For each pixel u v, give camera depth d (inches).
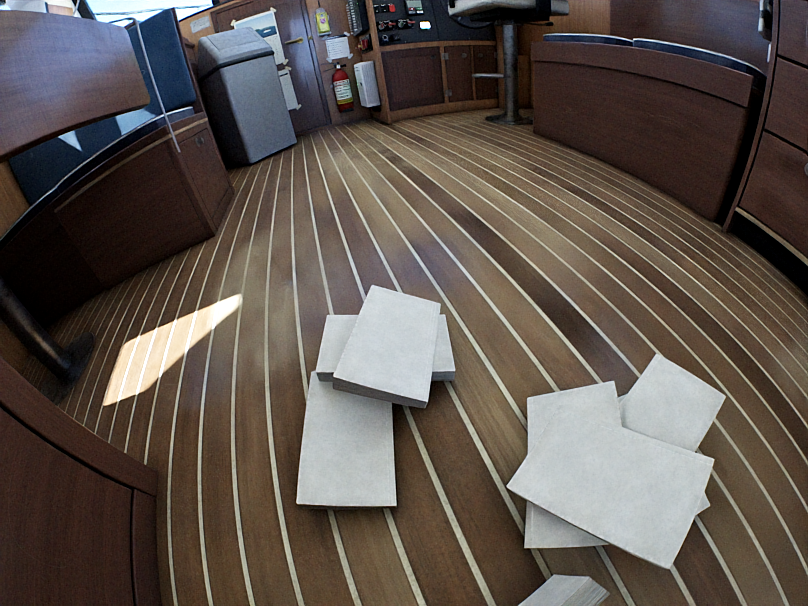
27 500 3.78
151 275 29.41
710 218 24.39
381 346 14.51
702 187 23.91
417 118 67.03
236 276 25.43
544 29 51.12
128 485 9.92
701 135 21.07
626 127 30.50
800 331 12.82
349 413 13.96
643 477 8.03
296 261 25.55
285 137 60.84
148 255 30.23
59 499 5.39
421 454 13.10
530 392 14.60
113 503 8.31
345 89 65.62
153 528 9.97
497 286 20.32
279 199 37.64
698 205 25.38
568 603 5.25
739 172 20.11
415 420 14.35
